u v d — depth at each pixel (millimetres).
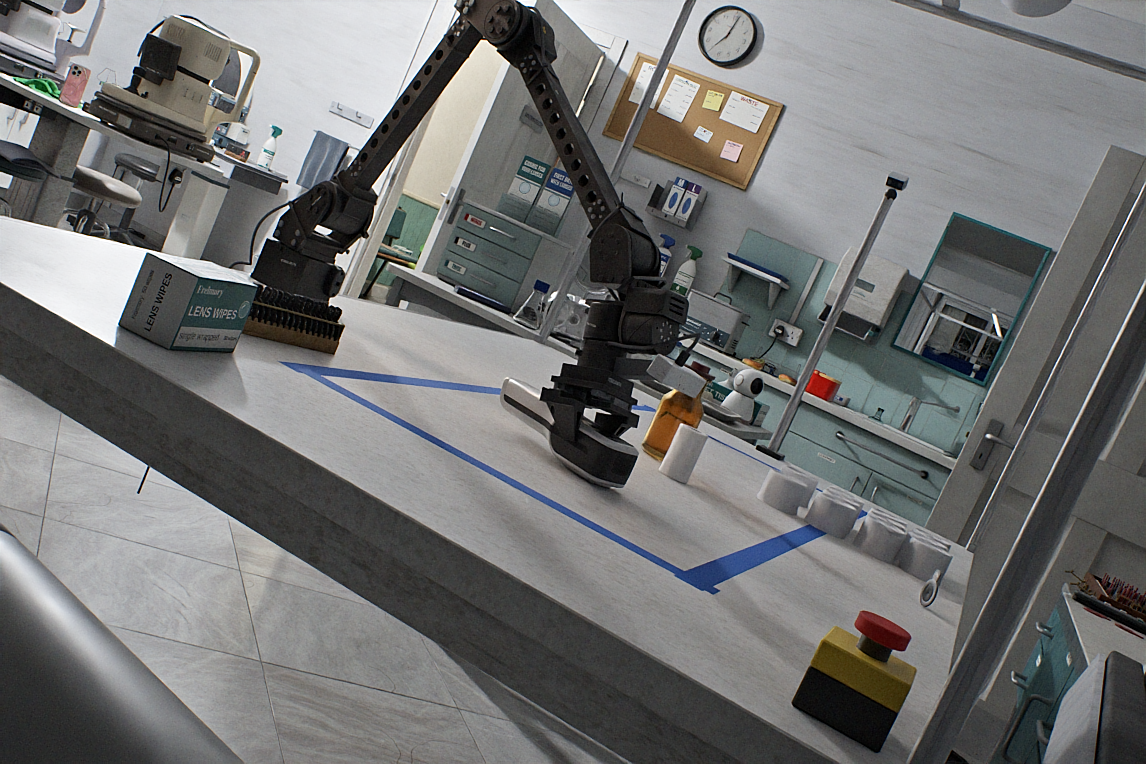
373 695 2404
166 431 967
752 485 1953
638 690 798
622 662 803
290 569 2890
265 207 6787
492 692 2689
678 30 2783
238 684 2197
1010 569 717
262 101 6840
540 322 3645
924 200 5397
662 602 948
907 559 1751
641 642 816
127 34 7038
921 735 731
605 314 1358
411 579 877
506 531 951
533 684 837
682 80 5861
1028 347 3791
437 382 1554
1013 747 2003
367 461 977
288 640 2483
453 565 854
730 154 5741
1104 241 3723
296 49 6771
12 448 2868
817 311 5542
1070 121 5181
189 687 2106
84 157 7152
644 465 1640
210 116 4330
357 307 1971
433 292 3425
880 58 5511
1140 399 3649
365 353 1529
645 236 1398
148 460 972
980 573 3804
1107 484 3668
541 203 3803
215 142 6650
